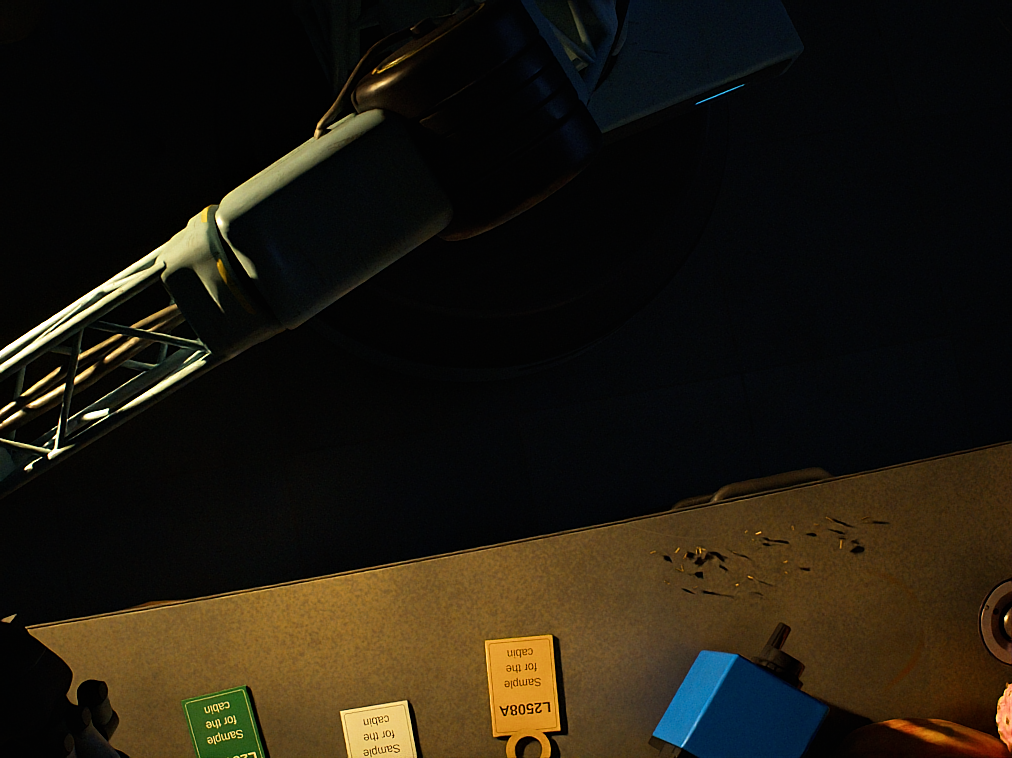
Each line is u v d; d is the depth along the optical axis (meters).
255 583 2.116
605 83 1.564
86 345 2.136
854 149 2.277
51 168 2.164
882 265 2.258
